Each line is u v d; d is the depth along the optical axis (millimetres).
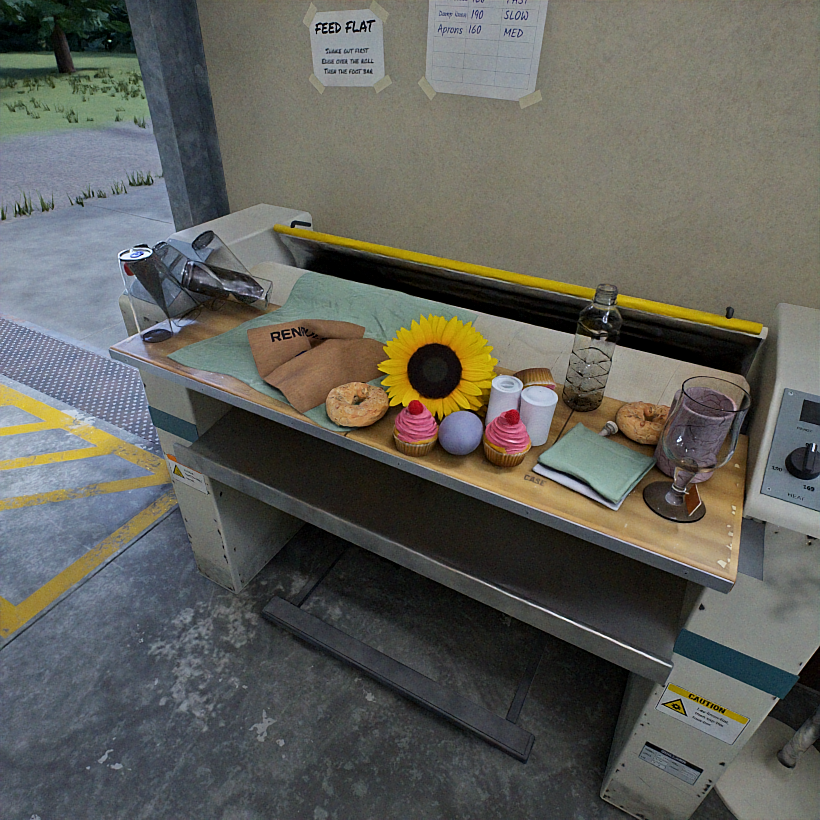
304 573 1743
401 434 760
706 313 911
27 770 1281
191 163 1526
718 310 1124
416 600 1668
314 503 1077
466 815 1221
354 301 1116
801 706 1426
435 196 1300
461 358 791
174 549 1813
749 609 785
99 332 3027
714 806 1242
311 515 1084
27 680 1452
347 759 1309
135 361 986
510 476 744
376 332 1066
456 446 743
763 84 921
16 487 2037
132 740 1337
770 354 893
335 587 1702
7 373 2669
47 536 1850
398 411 862
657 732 1011
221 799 1239
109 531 1871
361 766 1298
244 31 1330
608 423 817
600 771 1296
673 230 1092
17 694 1422
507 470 754
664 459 741
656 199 1080
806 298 1040
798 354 833
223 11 1331
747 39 903
